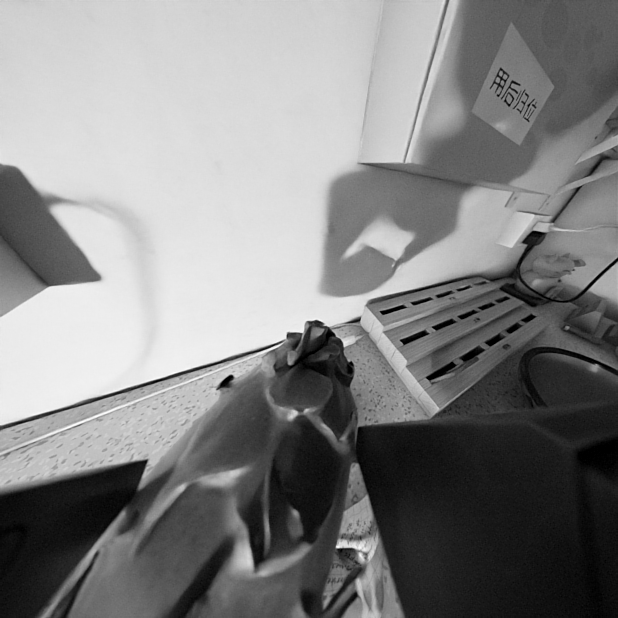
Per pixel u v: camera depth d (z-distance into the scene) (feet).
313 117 0.424
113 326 0.470
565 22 0.349
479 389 0.721
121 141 0.319
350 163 0.522
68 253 0.363
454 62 0.296
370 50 0.406
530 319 1.132
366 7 0.367
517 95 0.389
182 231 0.428
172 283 0.479
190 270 0.482
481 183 0.645
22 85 0.254
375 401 0.635
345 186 0.552
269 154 0.424
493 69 0.331
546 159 0.589
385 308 0.887
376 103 0.421
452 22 0.265
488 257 1.386
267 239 0.531
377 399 0.641
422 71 0.311
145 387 0.587
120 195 0.352
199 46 0.303
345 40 0.379
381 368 0.751
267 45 0.335
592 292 1.448
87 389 0.529
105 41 0.264
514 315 1.083
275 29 0.329
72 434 0.473
